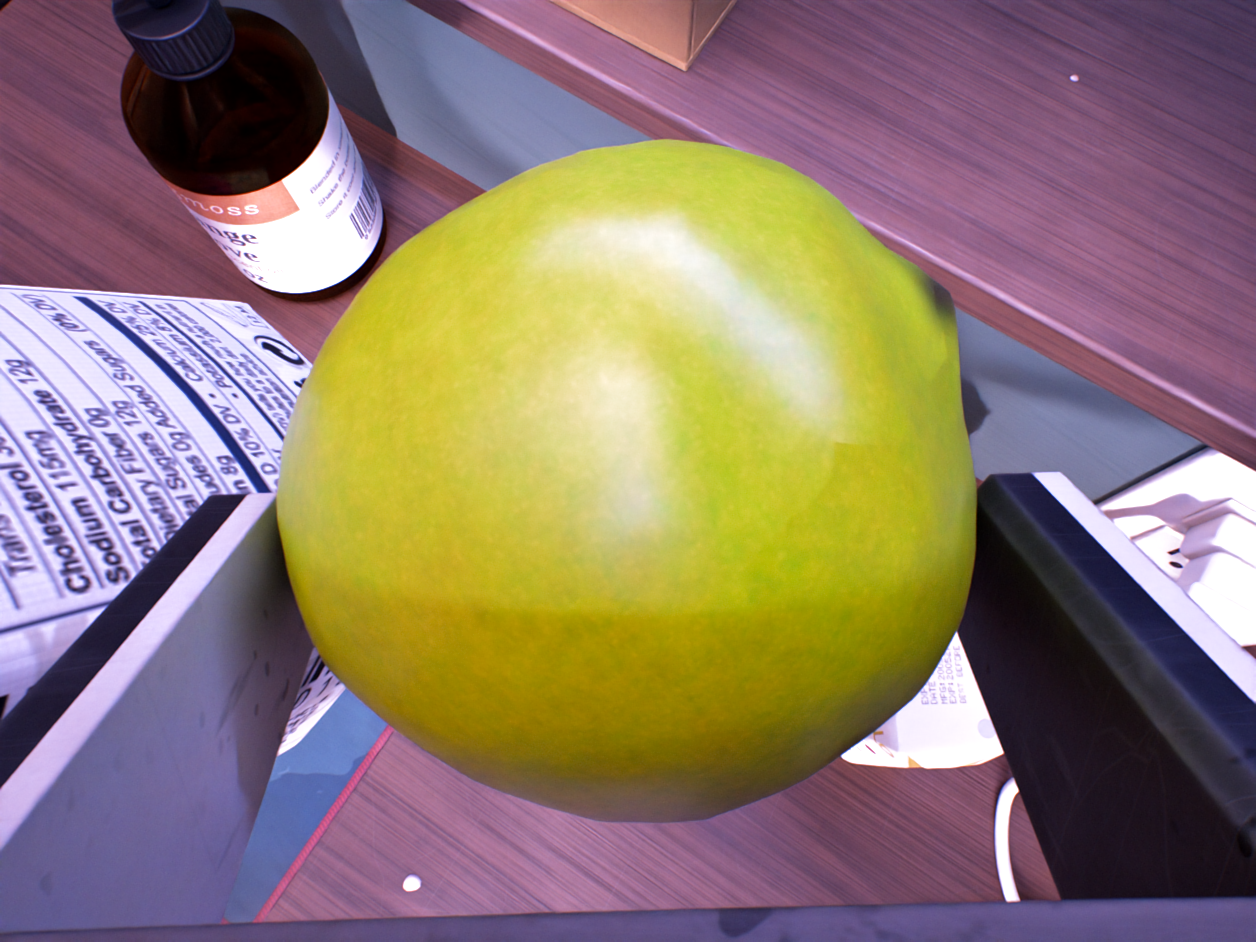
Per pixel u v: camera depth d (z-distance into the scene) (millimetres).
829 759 85
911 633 78
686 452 68
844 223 83
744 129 294
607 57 302
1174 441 311
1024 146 292
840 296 75
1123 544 85
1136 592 78
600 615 70
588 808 87
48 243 452
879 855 373
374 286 85
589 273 72
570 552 69
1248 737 62
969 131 294
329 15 398
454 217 84
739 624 70
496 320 72
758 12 307
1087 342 274
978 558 99
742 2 308
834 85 299
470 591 73
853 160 291
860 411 73
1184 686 66
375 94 438
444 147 444
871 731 87
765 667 73
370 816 378
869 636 75
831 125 295
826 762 86
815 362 72
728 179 79
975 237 283
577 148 372
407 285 81
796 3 308
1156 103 296
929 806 378
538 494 70
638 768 79
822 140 293
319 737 385
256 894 369
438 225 86
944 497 80
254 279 425
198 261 449
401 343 77
